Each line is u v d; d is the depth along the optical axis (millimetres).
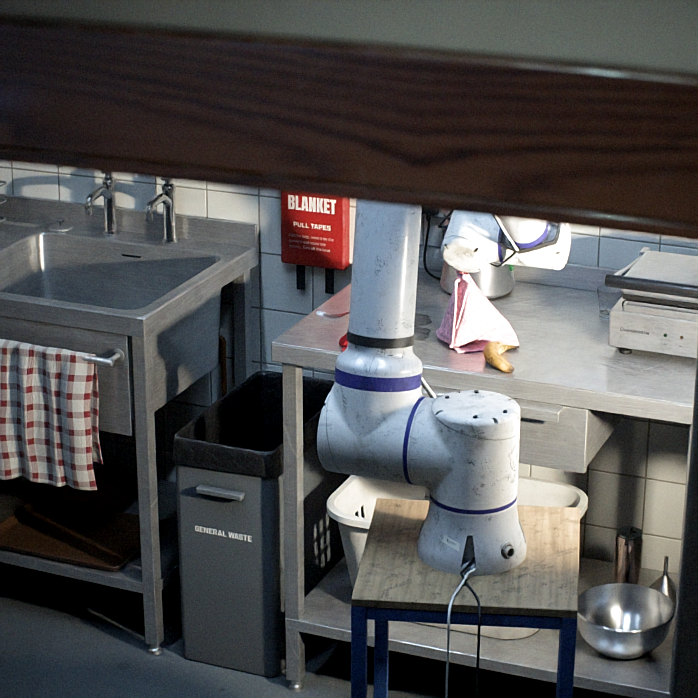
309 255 4802
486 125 952
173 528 4910
